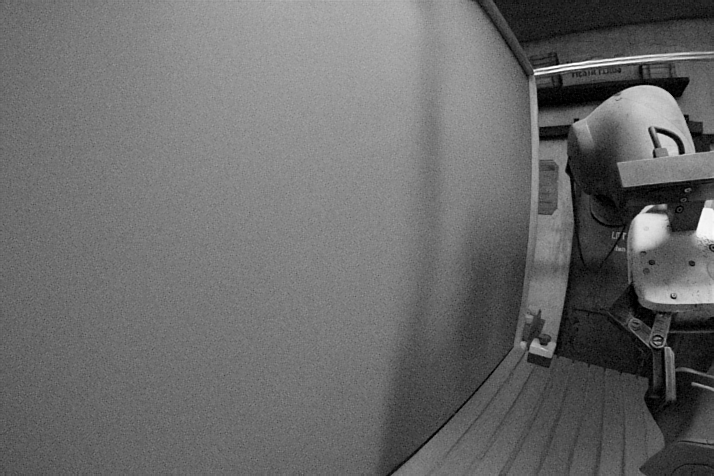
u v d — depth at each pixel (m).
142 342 0.141
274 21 0.178
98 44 0.104
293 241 0.214
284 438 0.221
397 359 0.329
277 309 0.209
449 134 0.366
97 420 0.118
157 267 0.147
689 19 0.659
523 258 0.730
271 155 0.194
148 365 0.144
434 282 0.370
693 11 0.606
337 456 0.273
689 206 0.136
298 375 0.228
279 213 0.203
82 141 0.110
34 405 0.091
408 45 0.290
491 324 0.580
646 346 0.139
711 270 0.118
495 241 0.533
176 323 0.157
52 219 0.103
